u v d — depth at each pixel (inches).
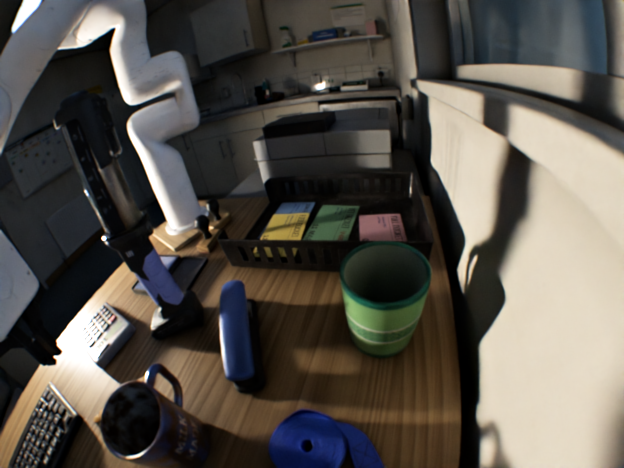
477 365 8.48
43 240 68.83
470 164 11.19
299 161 25.09
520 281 6.06
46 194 68.90
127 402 6.79
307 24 66.79
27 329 49.98
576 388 2.47
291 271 16.33
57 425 6.46
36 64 5.24
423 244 12.71
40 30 3.98
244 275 16.69
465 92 7.60
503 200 7.52
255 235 20.29
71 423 6.89
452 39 18.49
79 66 68.31
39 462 3.91
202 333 13.01
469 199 11.74
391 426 7.75
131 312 14.93
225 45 66.13
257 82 84.52
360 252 10.41
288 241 14.73
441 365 9.39
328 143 23.13
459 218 13.80
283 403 9.32
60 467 4.70
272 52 69.05
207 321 13.72
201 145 81.70
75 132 6.37
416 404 8.26
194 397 9.72
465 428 7.65
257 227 21.26
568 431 2.14
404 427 7.58
